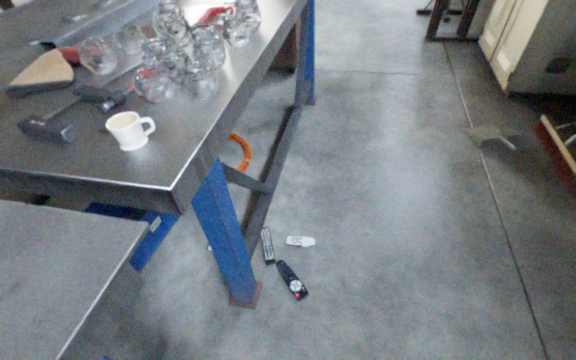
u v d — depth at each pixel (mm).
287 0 1236
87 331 422
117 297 472
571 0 1765
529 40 1950
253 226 1282
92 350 435
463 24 2900
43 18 1224
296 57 2569
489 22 2614
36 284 399
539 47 1966
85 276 403
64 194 678
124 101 710
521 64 2057
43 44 892
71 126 606
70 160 577
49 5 1357
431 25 2974
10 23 1198
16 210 493
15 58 944
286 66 2647
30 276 407
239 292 1194
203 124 640
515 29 2148
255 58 859
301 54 1855
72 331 354
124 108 701
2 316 371
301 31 1834
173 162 558
